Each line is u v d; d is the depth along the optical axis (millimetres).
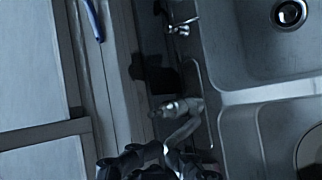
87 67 686
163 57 777
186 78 741
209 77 705
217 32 760
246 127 789
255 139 813
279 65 768
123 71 607
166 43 797
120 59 606
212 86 700
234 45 812
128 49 692
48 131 602
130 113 603
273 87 593
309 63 715
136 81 715
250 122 809
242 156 752
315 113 716
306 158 730
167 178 117
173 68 787
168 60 791
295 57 737
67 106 683
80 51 696
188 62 732
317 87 534
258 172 797
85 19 678
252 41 815
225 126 719
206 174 191
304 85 550
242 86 726
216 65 733
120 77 603
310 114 725
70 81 696
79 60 704
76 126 652
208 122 711
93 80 678
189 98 684
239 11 835
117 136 631
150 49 742
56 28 691
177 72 779
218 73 733
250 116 810
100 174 176
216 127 703
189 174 203
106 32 623
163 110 626
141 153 215
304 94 551
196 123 612
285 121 771
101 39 623
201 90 713
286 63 754
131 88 679
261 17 790
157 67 752
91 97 682
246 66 835
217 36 757
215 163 699
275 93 591
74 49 716
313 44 704
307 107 728
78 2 692
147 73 723
